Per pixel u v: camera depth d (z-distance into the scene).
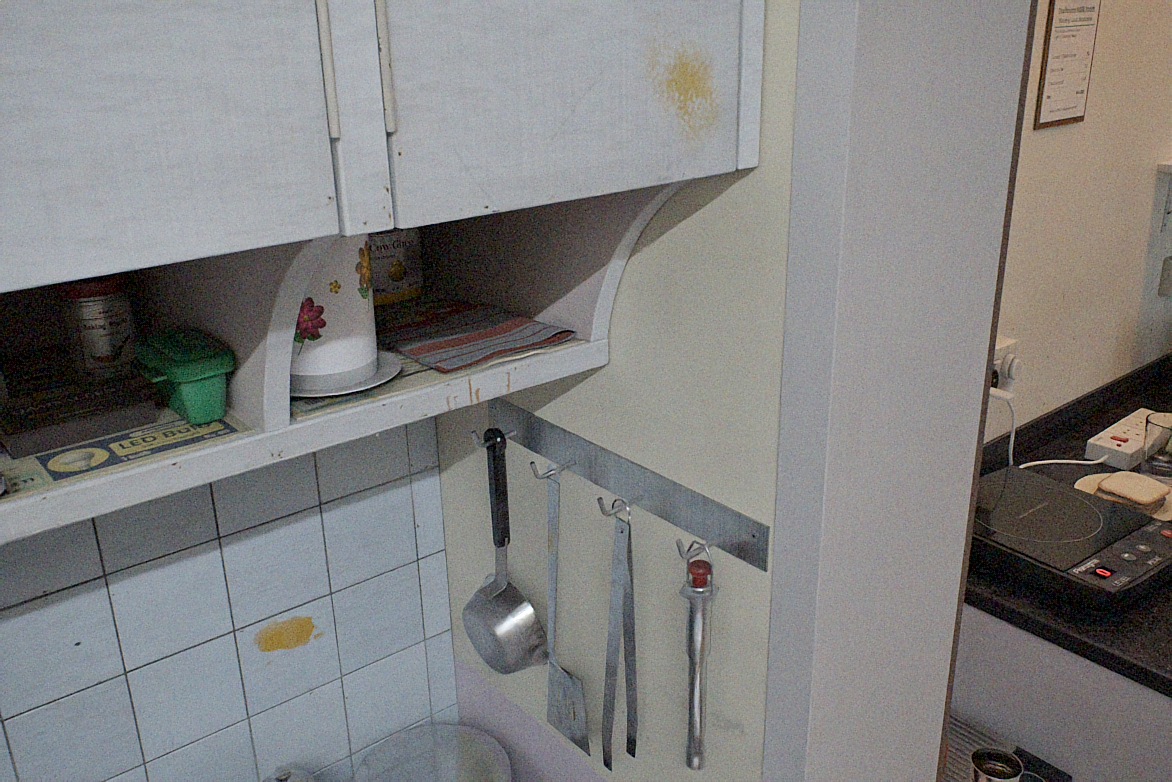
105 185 0.458
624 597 0.941
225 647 1.088
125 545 0.992
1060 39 1.812
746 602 0.848
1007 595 1.658
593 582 1.014
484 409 1.095
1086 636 1.551
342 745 1.220
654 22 0.632
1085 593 1.581
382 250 0.969
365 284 0.767
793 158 0.700
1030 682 1.643
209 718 1.098
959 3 0.699
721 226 0.769
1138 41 2.005
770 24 0.690
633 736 0.998
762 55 0.702
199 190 0.485
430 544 1.225
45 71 0.432
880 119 0.678
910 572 0.861
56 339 0.906
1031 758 1.658
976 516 1.771
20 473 0.659
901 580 0.855
